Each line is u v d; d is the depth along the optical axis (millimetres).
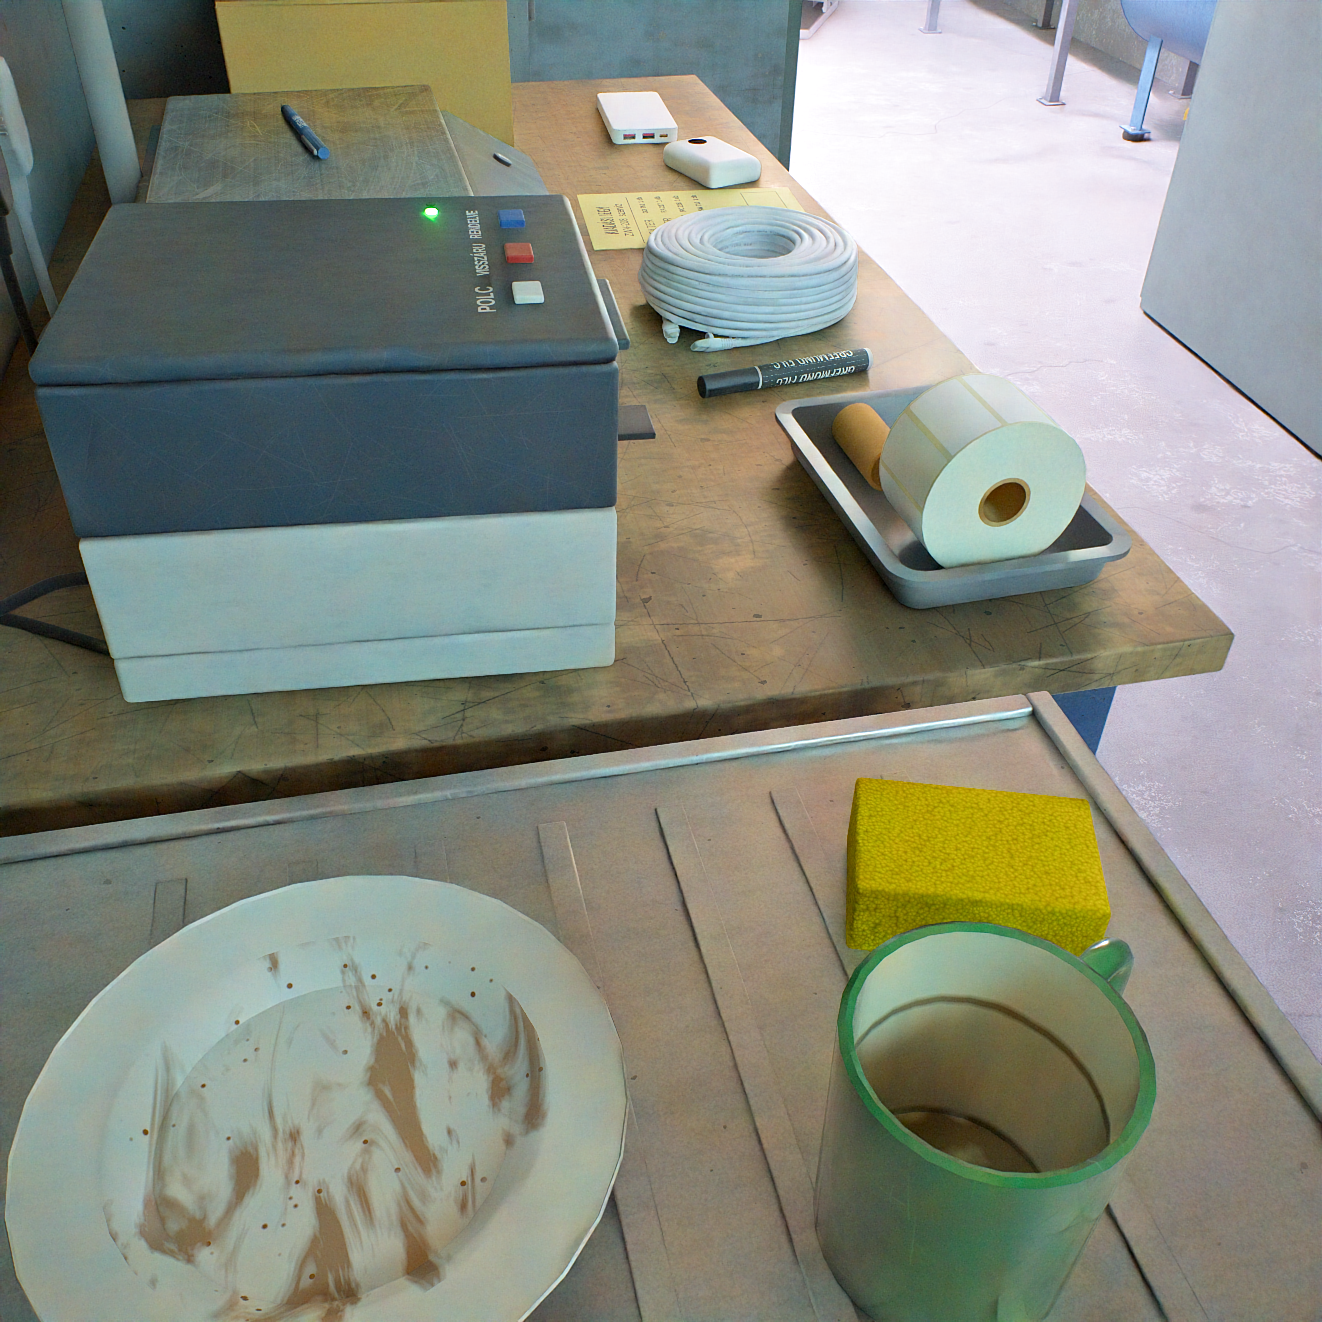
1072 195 3863
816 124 4420
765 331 951
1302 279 2575
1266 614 2160
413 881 472
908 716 573
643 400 891
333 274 587
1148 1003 458
